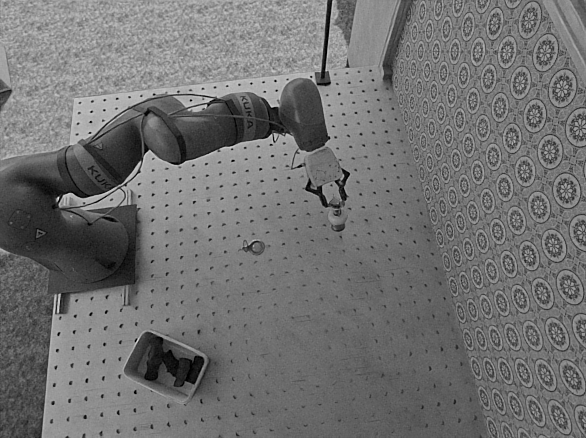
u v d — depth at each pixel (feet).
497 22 2.593
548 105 2.218
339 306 3.897
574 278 2.182
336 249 4.116
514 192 2.647
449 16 3.232
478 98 2.950
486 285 3.180
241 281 3.996
